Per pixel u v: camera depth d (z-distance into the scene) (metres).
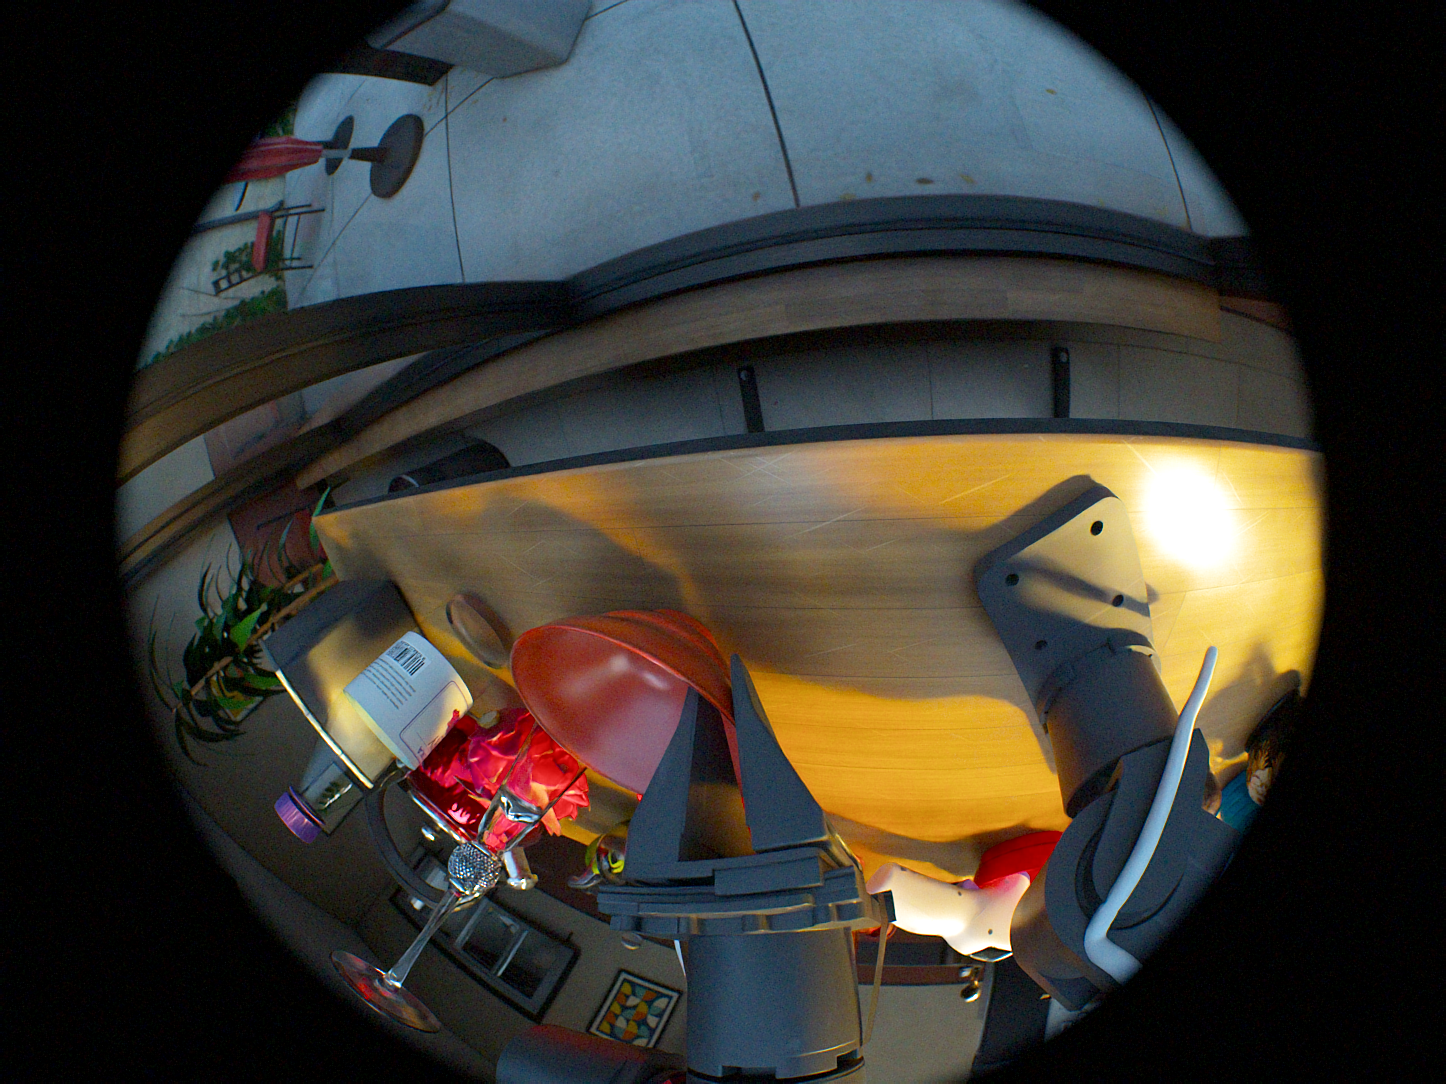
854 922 0.083
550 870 2.645
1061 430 0.118
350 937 1.321
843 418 1.140
